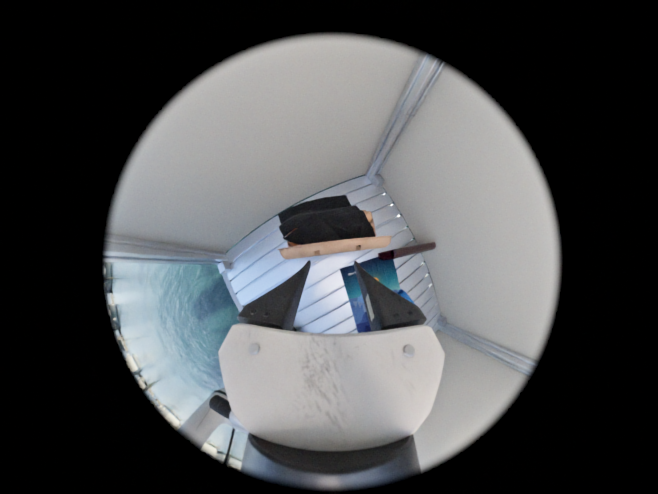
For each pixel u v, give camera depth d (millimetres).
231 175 146
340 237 339
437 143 130
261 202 276
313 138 169
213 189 140
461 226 200
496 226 105
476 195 123
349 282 386
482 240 152
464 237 203
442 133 102
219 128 58
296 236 316
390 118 149
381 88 70
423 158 190
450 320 353
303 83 51
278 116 93
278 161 186
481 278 181
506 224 80
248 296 361
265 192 252
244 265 364
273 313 64
